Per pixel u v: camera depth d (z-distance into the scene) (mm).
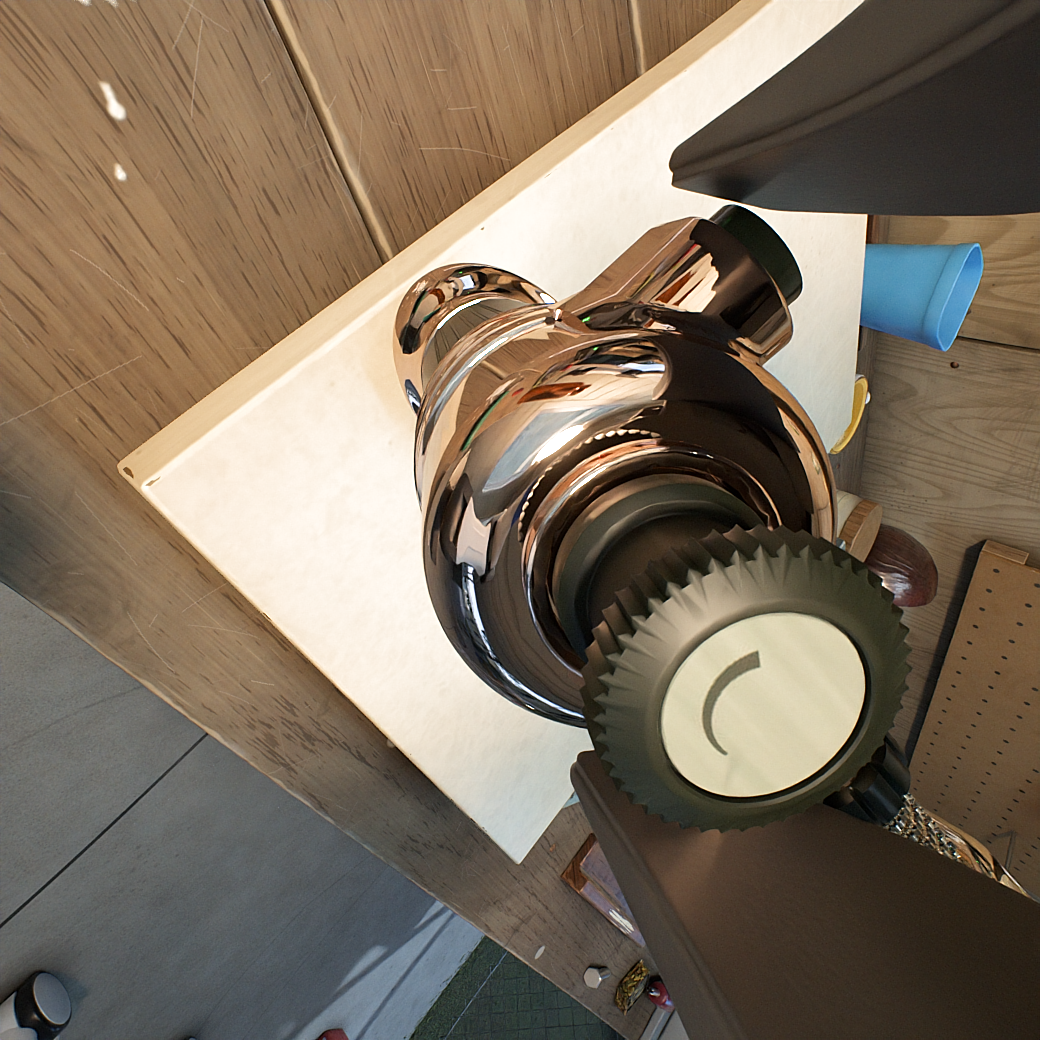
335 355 173
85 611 213
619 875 58
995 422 657
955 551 802
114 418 199
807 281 359
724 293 55
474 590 50
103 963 1361
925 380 677
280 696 283
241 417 161
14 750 1081
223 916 1545
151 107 179
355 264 237
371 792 350
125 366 196
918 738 1081
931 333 445
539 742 328
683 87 233
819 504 52
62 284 178
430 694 252
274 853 1593
